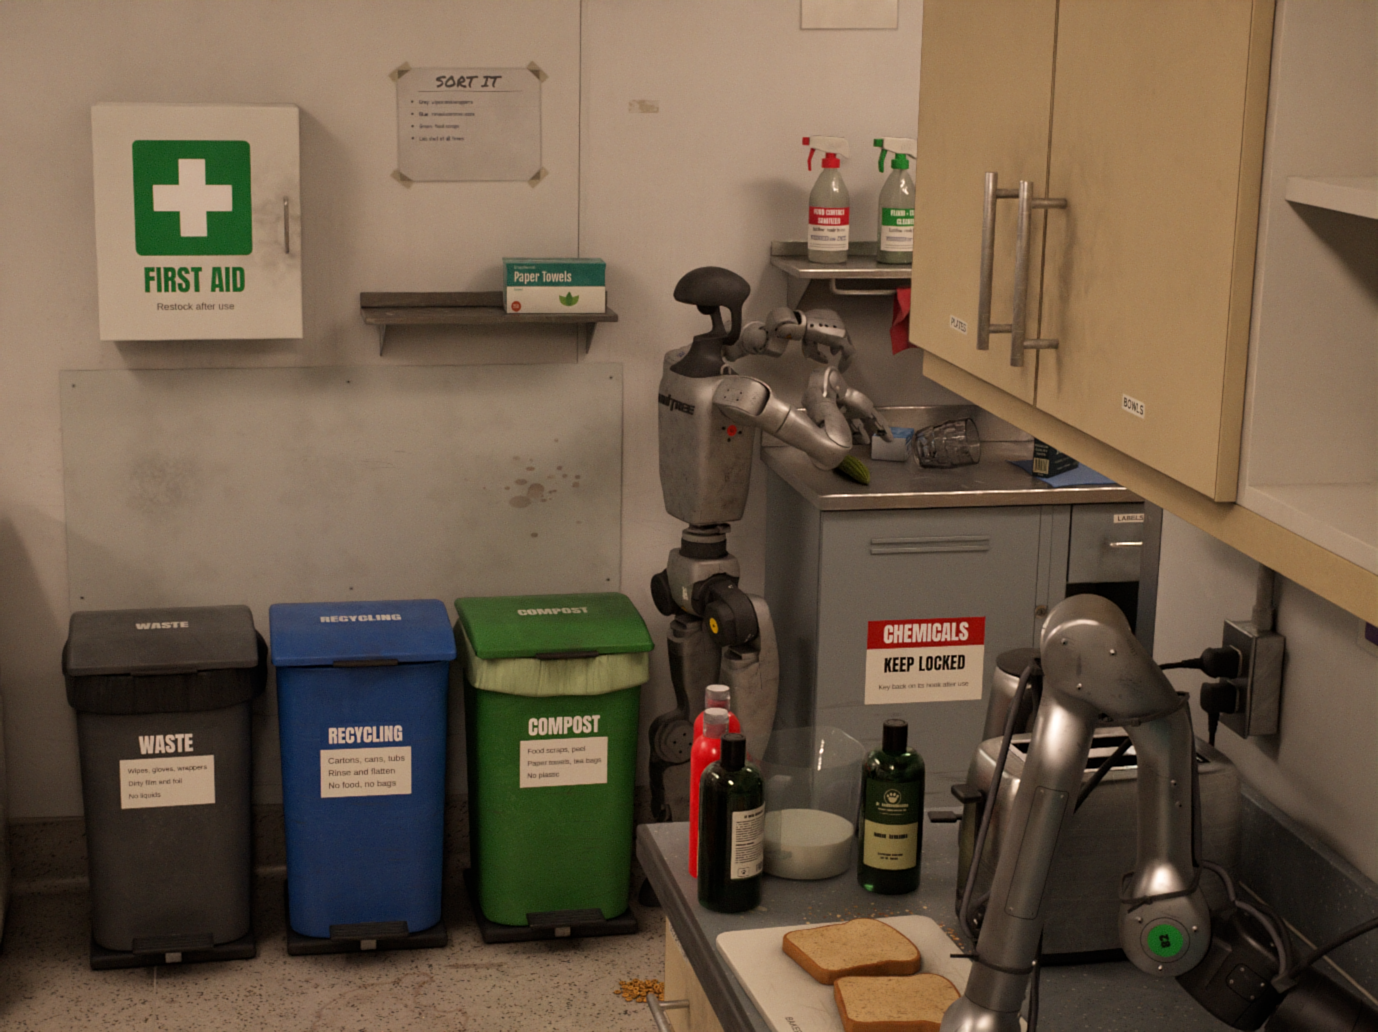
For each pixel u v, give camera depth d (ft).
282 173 14.101
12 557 14.790
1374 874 7.279
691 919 7.644
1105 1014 7.002
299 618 14.368
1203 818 7.338
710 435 13.937
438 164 14.760
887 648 14.530
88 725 13.767
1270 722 7.893
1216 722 7.959
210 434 14.856
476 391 15.151
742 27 14.968
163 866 14.043
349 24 14.452
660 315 15.302
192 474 14.892
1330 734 7.541
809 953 7.192
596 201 15.036
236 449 14.913
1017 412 7.346
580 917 14.487
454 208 14.855
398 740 14.129
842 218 14.871
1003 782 7.294
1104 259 6.445
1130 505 14.649
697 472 14.025
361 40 14.490
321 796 14.131
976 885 7.464
